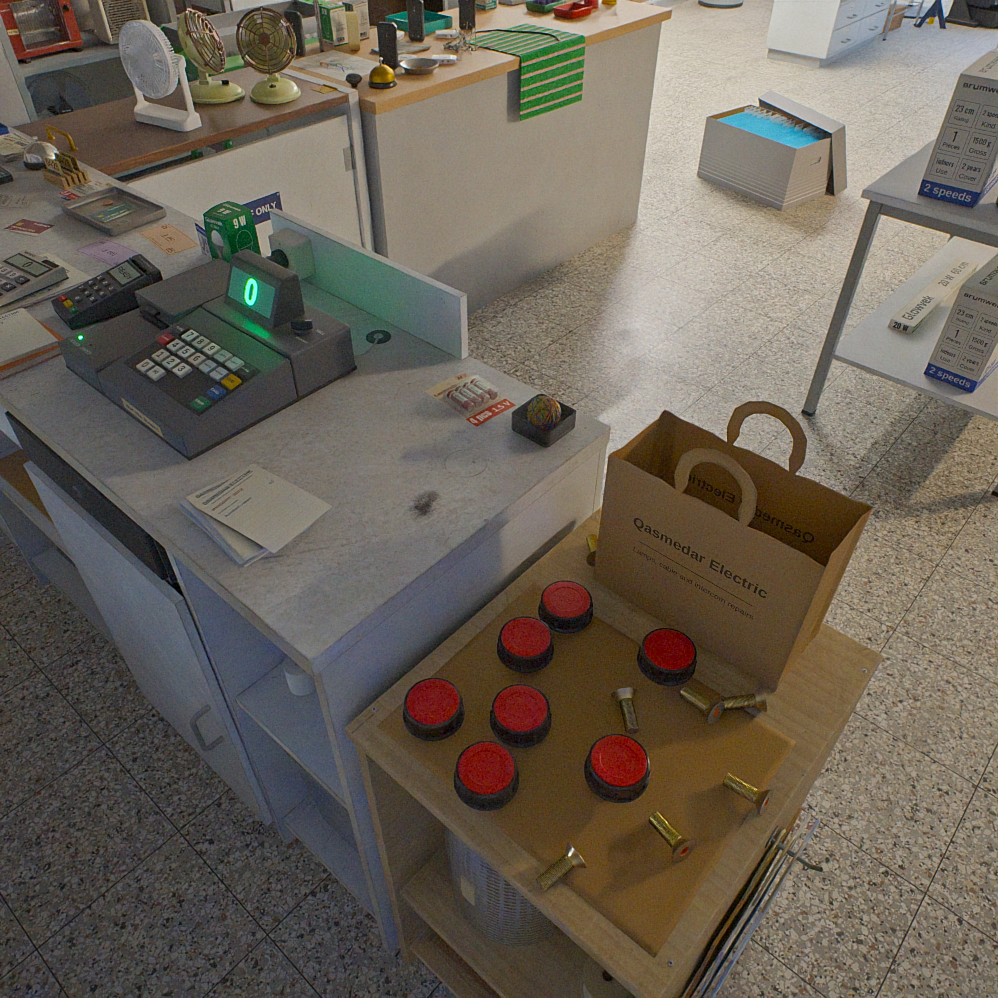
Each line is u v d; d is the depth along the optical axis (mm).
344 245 1341
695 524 924
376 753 914
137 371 1167
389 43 2546
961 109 2012
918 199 2155
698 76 5560
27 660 1974
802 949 1503
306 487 1064
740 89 5348
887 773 1763
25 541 2055
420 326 1315
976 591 2147
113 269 1404
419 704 910
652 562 1010
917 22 6606
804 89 5353
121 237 1608
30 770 1761
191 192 2144
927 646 2014
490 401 1205
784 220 3850
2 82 3230
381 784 1042
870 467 2519
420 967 1478
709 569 947
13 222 1657
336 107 2421
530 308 3232
